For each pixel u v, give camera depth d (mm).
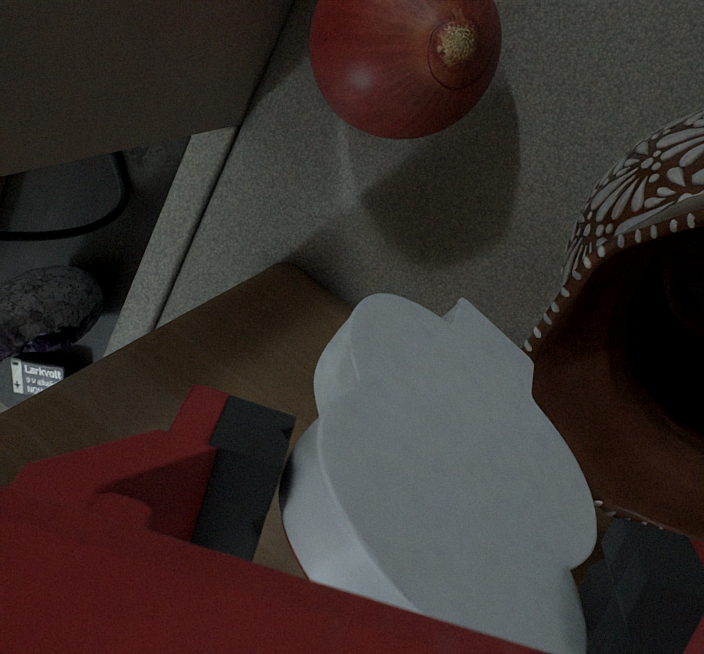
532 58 381
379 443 126
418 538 118
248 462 115
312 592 81
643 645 120
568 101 380
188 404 121
